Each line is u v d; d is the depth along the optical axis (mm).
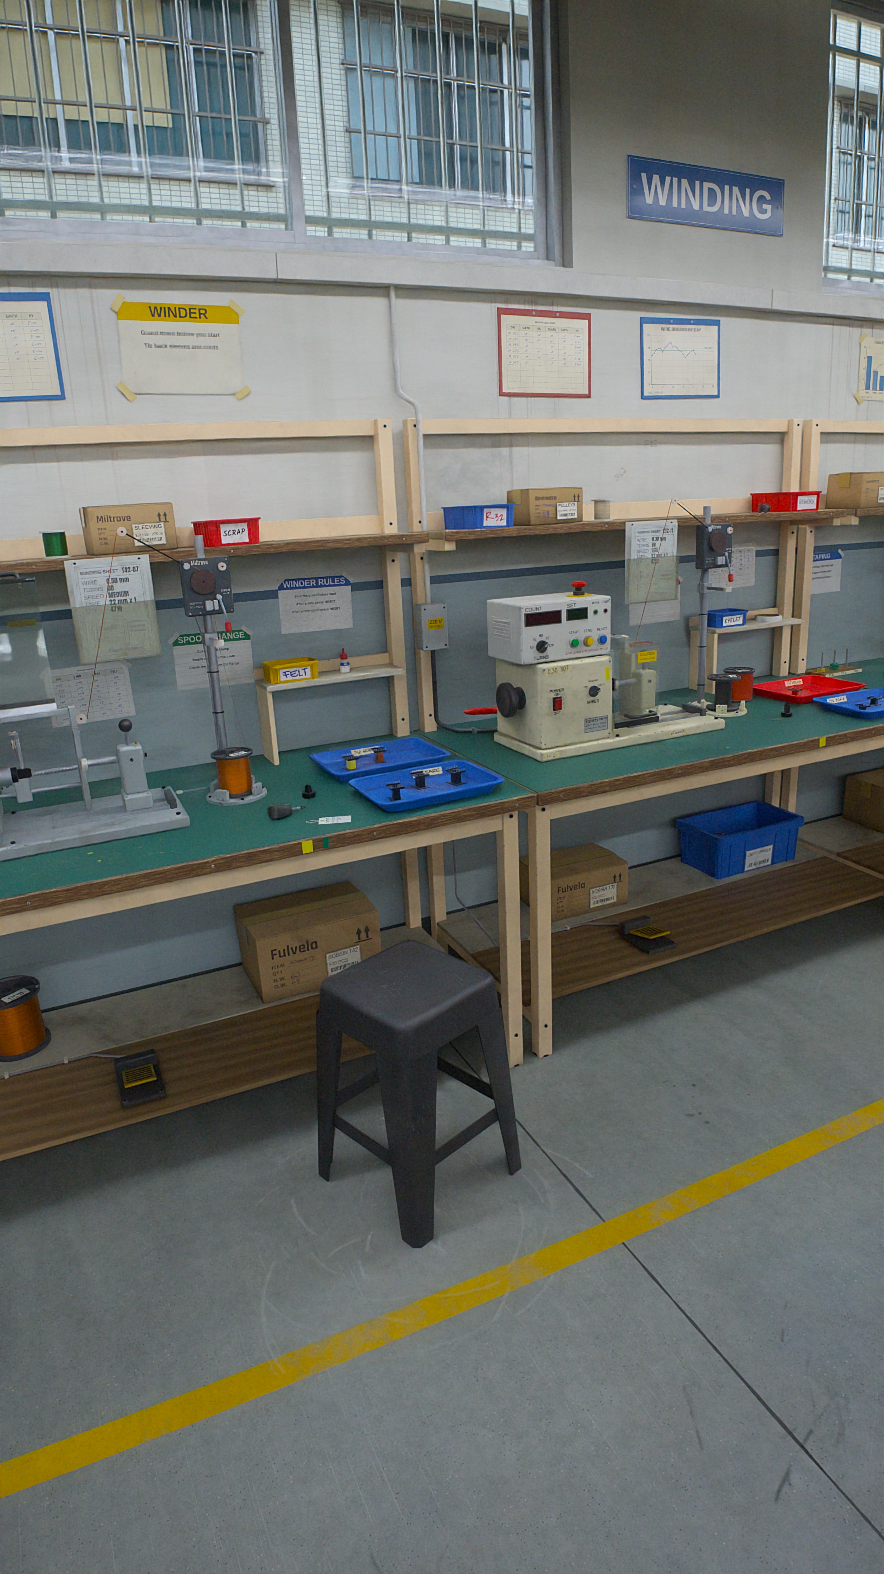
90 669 2262
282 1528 1230
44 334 2024
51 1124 1948
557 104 2427
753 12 2543
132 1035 2284
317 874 2683
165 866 1721
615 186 2510
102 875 1691
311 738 2564
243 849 1788
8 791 2256
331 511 2418
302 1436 1365
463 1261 1690
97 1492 1286
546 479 2662
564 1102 2136
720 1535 1188
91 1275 1691
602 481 2743
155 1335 1556
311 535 2378
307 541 2142
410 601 2582
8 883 1675
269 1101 2196
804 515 2768
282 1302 1617
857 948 2768
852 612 3338
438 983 1776
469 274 2364
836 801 3569
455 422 2462
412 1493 1272
